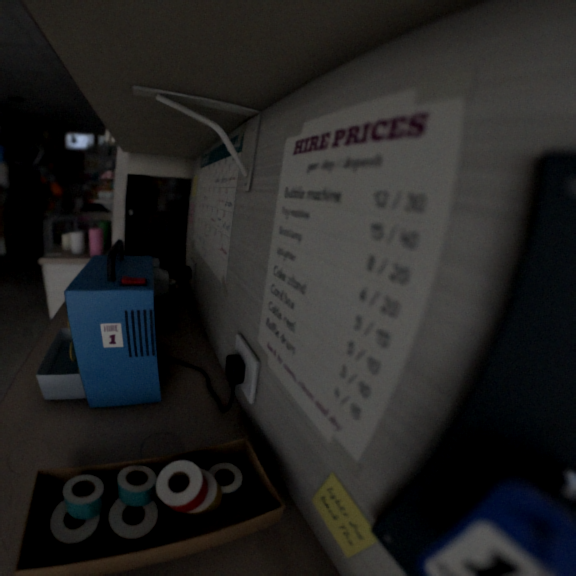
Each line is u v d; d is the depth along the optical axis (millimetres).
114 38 152
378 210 166
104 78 226
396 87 141
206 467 288
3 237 2622
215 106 322
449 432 102
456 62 100
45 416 287
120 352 331
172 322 639
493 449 81
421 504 107
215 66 214
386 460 149
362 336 179
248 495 257
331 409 207
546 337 69
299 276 256
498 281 97
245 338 394
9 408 270
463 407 98
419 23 110
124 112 357
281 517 235
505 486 54
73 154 4759
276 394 301
